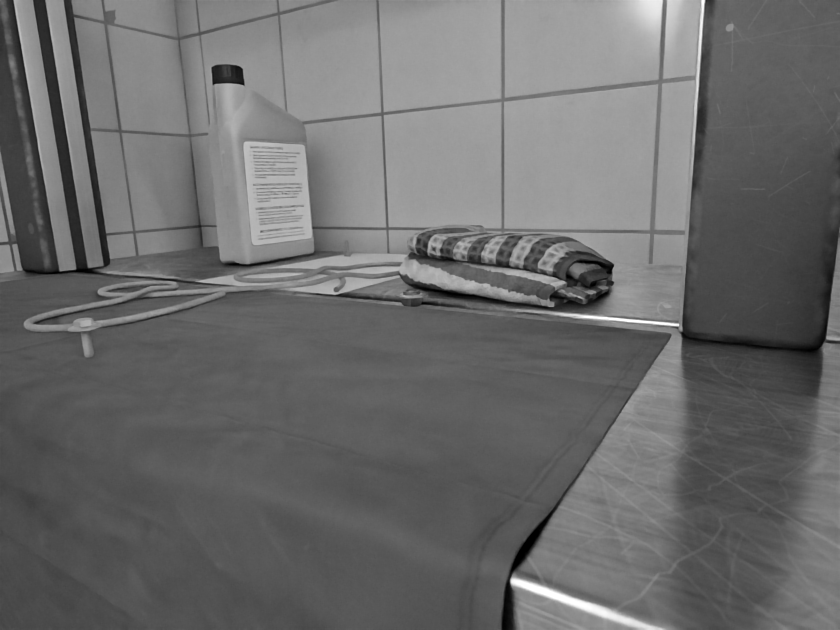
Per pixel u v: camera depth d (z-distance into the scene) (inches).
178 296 22.10
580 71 27.99
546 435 8.97
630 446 8.58
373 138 35.07
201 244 45.50
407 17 32.26
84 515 10.24
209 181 43.64
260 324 17.03
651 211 27.61
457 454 8.43
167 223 42.81
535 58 29.00
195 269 30.14
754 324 13.13
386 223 35.88
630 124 27.28
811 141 11.90
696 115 13.17
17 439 11.17
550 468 7.93
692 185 13.42
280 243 32.58
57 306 20.89
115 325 17.44
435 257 21.28
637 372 11.76
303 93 37.22
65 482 10.40
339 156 36.70
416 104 33.06
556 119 29.05
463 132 31.87
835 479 7.47
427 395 10.85
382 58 33.63
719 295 13.39
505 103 30.28
